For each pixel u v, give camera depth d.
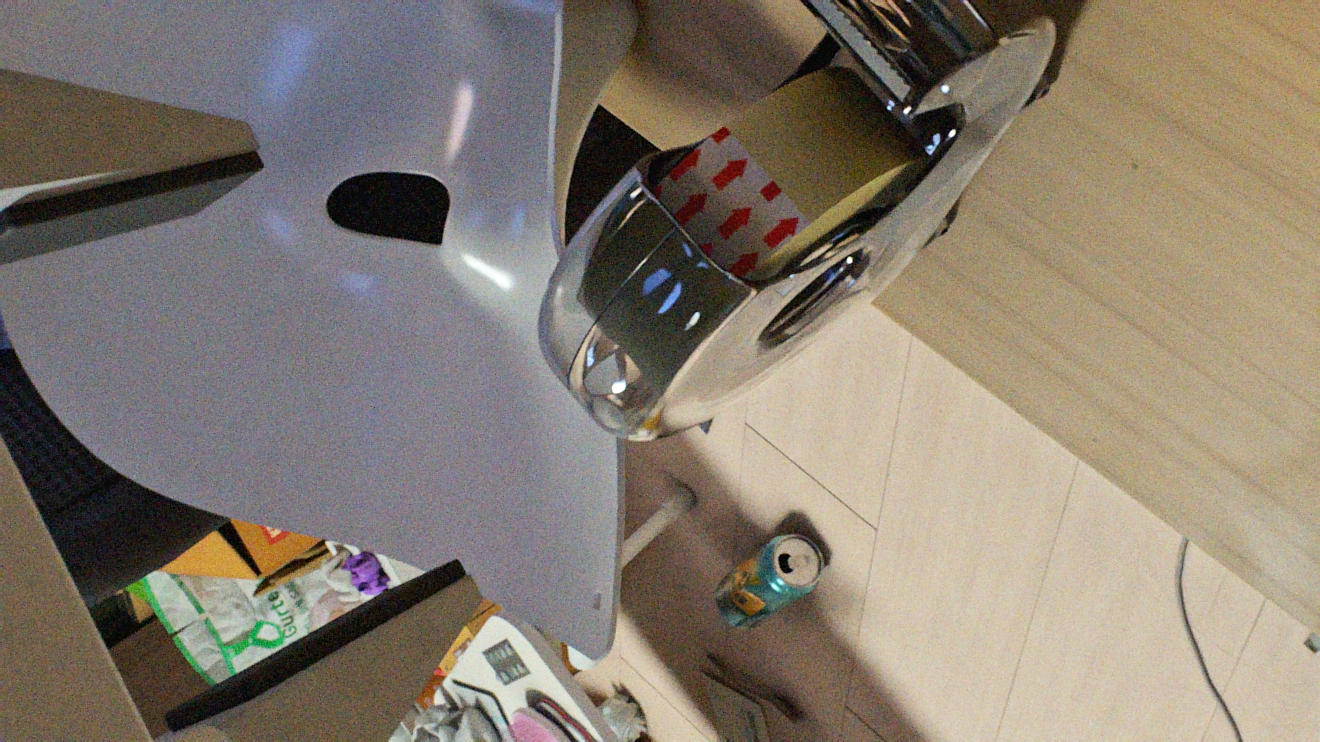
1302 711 1.466
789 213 0.259
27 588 0.123
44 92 0.166
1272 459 0.284
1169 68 0.260
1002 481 1.614
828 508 1.859
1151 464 0.306
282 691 0.160
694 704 2.350
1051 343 0.310
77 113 0.168
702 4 0.335
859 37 0.234
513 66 0.357
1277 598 0.299
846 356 1.699
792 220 0.259
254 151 0.189
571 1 0.332
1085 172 0.283
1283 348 0.271
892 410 1.687
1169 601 1.523
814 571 1.895
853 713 2.039
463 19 0.360
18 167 0.159
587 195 0.449
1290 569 0.293
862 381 1.700
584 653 0.348
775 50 0.326
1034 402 0.321
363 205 0.454
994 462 1.609
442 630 0.182
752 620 1.981
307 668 0.169
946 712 1.885
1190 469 0.299
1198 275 0.276
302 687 0.163
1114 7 0.262
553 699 1.928
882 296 0.339
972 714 1.849
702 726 2.365
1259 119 0.253
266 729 0.157
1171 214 0.274
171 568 2.806
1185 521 0.307
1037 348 0.313
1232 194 0.263
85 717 0.123
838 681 2.027
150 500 0.398
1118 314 0.294
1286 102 0.248
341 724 0.165
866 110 0.272
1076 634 1.646
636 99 0.368
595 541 0.351
